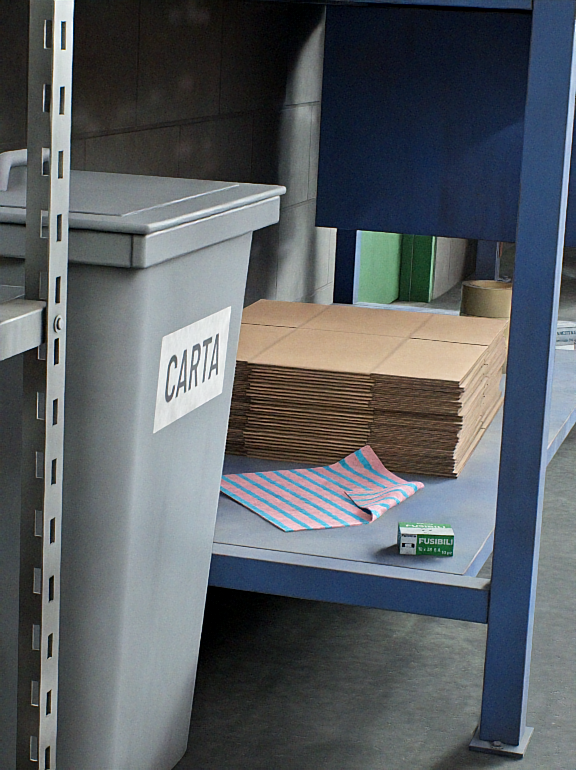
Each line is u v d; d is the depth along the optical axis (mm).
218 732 2016
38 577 1640
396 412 2453
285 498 2301
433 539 2090
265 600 2471
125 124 2707
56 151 1420
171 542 1769
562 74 1855
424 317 2905
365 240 4635
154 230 1522
